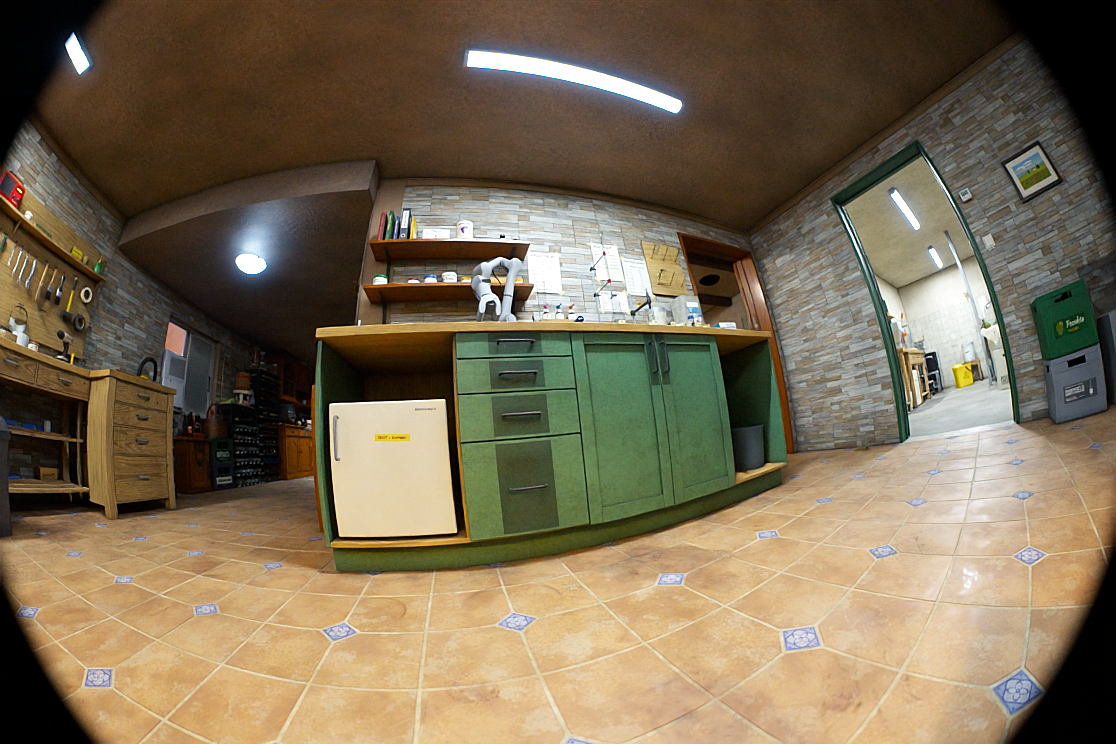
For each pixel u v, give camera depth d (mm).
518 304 1938
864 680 184
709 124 1582
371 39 842
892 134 1079
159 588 347
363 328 1035
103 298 821
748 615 503
